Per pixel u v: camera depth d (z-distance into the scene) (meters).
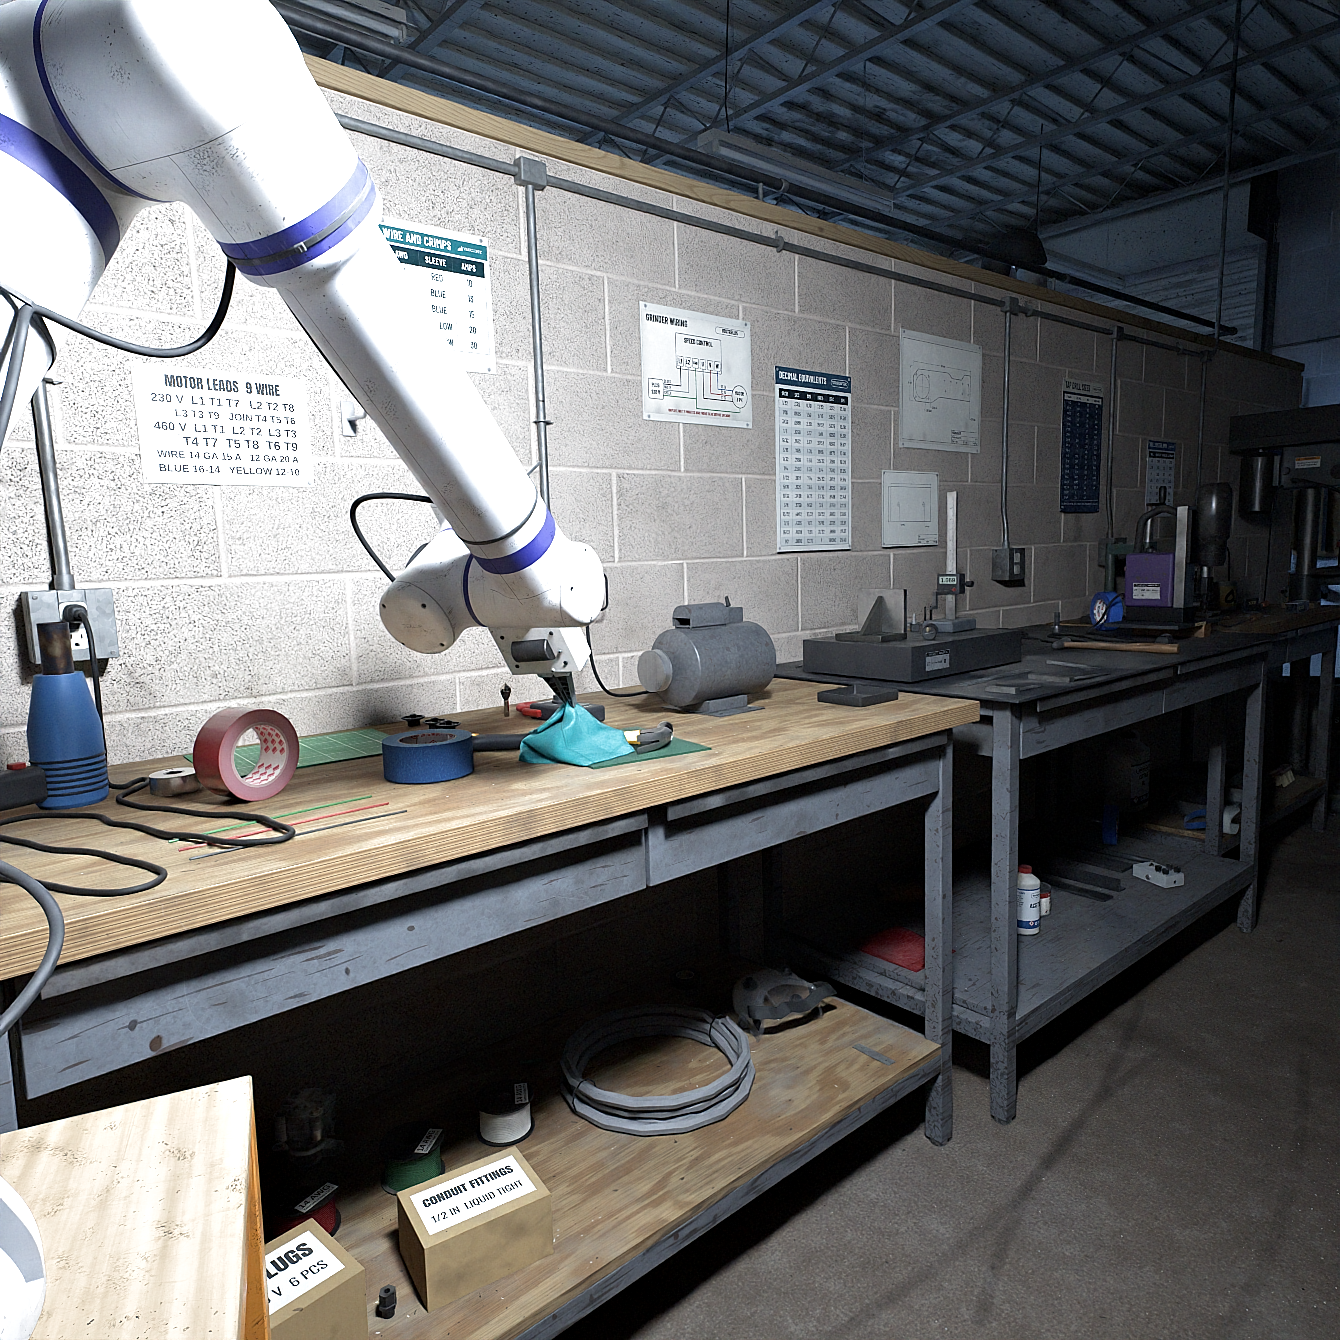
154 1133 0.626
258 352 1.568
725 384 2.260
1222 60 5.112
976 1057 2.222
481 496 0.939
